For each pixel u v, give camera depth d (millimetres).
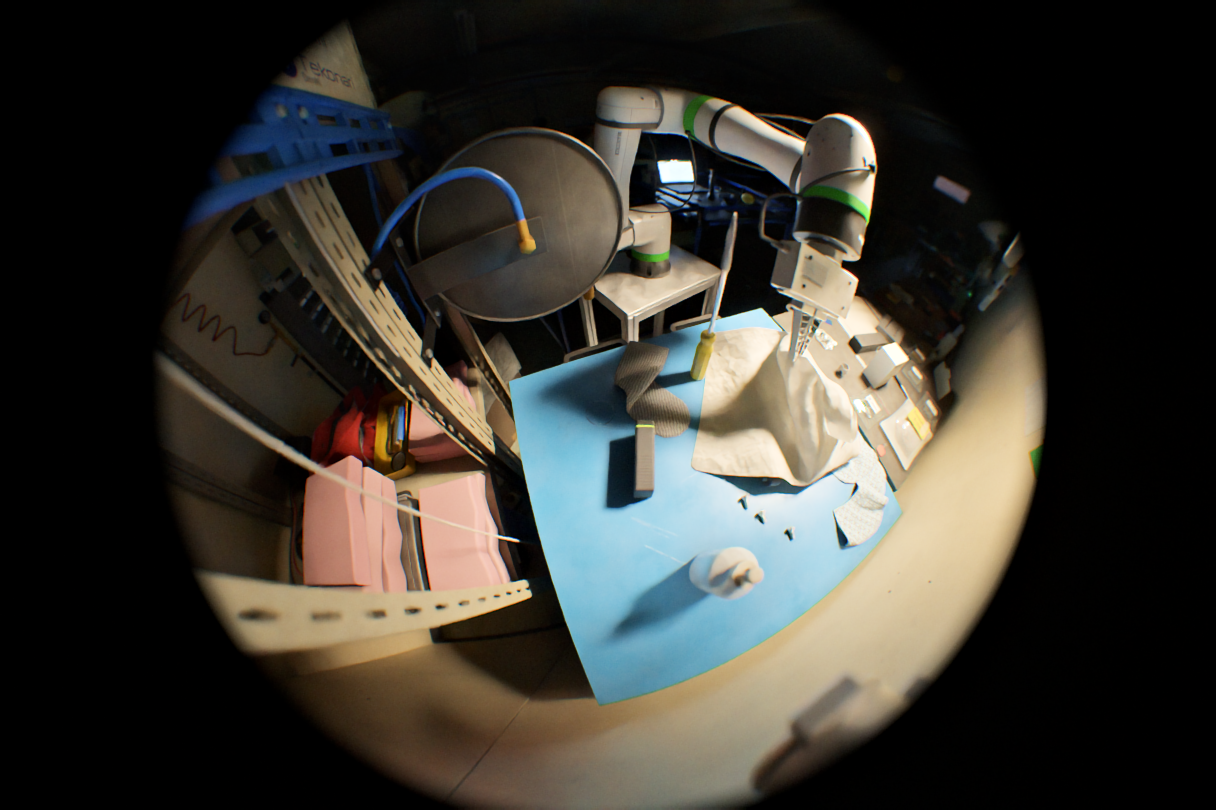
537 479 399
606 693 197
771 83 3214
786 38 1072
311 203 106
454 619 151
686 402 454
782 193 220
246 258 381
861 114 2078
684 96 336
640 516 353
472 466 544
